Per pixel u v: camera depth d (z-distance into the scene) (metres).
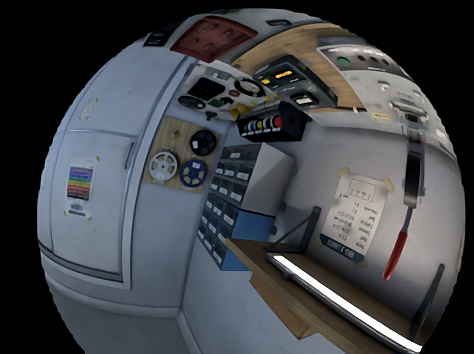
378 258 0.312
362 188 0.370
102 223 0.849
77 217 0.701
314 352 0.370
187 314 1.239
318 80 0.218
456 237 0.109
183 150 0.998
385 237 0.307
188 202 1.149
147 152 0.871
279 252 0.432
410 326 0.154
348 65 0.111
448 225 0.147
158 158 0.885
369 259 0.331
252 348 0.577
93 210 0.783
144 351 0.760
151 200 1.002
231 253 0.560
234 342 0.679
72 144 0.494
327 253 0.431
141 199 0.961
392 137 0.290
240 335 0.655
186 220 1.182
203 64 0.396
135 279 1.075
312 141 0.522
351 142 0.402
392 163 0.299
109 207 0.857
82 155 0.604
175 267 1.243
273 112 0.724
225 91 0.616
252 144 0.543
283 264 0.324
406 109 0.116
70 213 0.648
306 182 0.527
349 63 0.106
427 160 0.203
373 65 0.080
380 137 0.323
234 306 0.726
